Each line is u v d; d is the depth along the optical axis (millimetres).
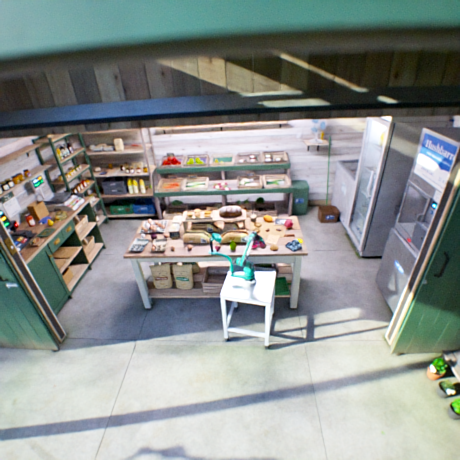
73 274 3690
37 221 3383
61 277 3243
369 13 397
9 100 1613
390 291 2892
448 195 1813
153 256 2778
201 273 3434
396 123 2821
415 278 2214
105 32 429
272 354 2658
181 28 422
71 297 3452
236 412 2235
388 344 2648
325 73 1456
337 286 3358
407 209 2701
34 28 429
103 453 2031
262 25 414
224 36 507
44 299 2683
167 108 1515
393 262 2824
